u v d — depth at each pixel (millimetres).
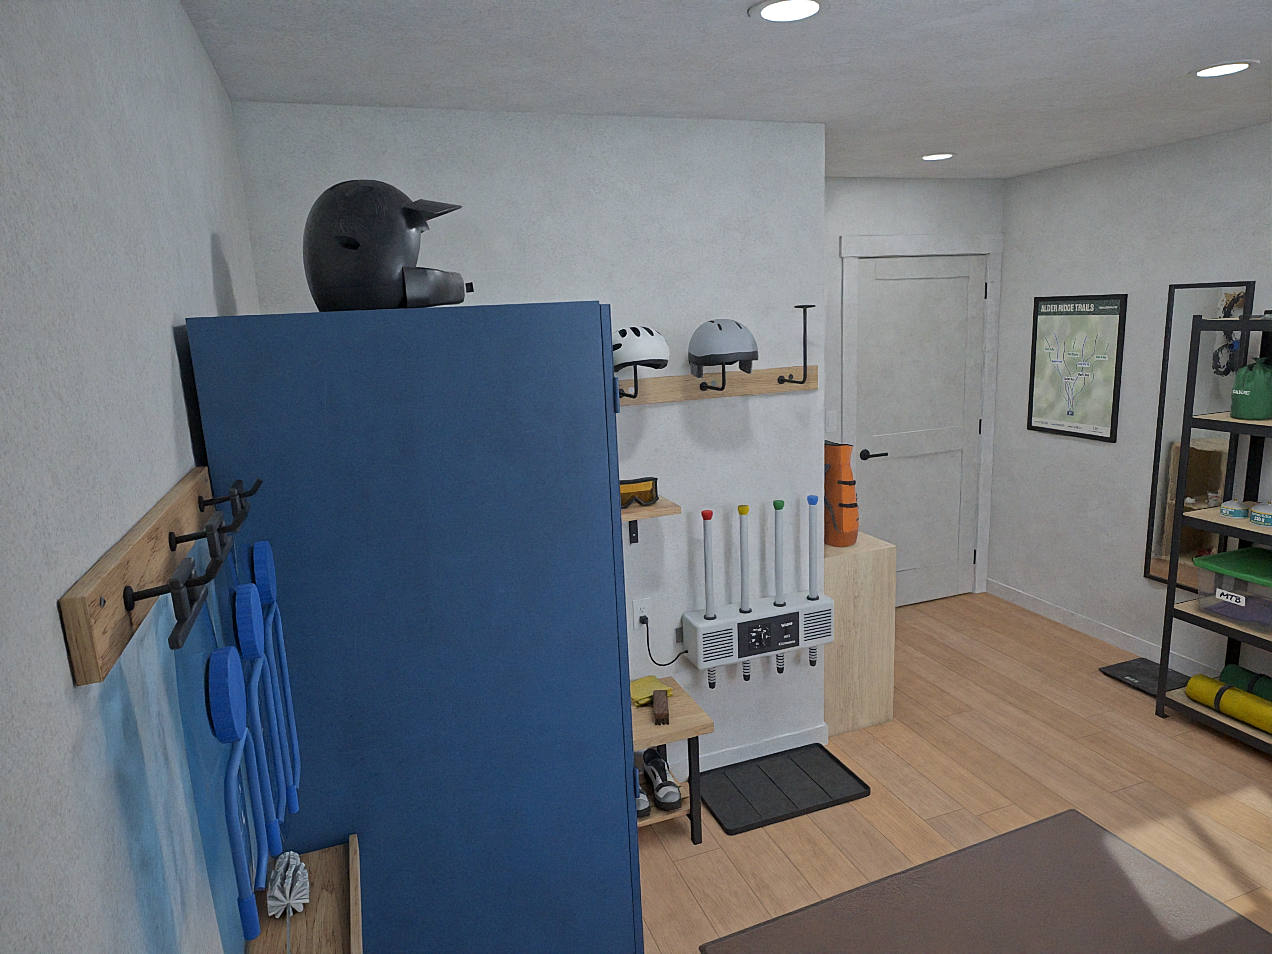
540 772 1410
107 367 784
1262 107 2934
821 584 3212
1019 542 4689
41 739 537
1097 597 4226
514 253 2568
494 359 1255
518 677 1364
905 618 4624
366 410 1203
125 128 974
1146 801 2888
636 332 2513
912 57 2117
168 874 785
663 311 2777
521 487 1307
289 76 2033
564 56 1975
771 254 2880
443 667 1315
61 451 636
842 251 4195
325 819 1292
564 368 1296
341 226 1562
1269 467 3355
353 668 1264
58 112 728
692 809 2742
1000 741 3316
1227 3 1816
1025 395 4524
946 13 1796
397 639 1280
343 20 1671
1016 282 4494
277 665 1224
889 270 4341
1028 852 2645
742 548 2923
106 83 910
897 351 4465
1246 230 3335
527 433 1294
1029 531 4609
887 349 4440
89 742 621
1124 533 4032
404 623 1280
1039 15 1838
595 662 1409
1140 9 1829
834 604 3295
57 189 701
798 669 3248
